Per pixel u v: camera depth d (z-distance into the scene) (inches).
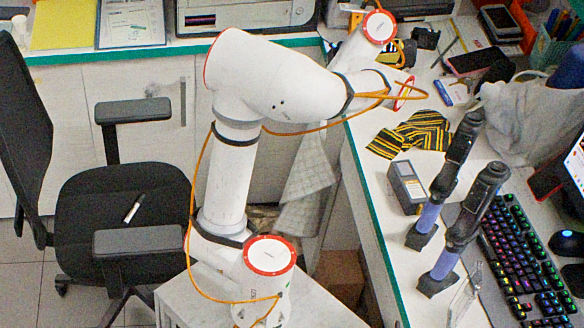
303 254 95.26
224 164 48.10
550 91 54.96
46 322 91.49
